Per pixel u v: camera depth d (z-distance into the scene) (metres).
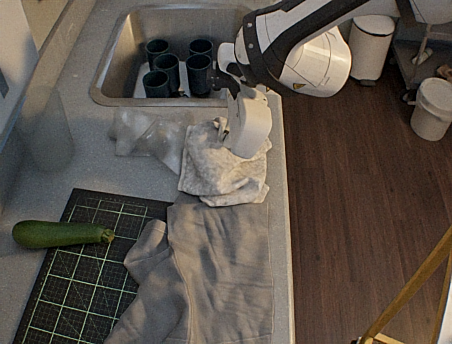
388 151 2.077
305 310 1.577
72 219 0.779
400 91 2.370
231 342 0.636
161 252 0.718
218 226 0.758
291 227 1.812
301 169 2.010
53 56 1.015
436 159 2.042
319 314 1.565
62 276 0.705
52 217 0.786
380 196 1.905
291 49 0.496
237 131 0.693
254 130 0.663
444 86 2.069
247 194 0.763
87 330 0.645
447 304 0.653
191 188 0.803
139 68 1.367
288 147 2.098
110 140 0.909
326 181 1.964
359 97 2.331
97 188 0.829
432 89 2.055
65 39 1.083
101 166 0.864
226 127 0.790
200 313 0.667
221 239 0.746
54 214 0.790
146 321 0.642
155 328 0.637
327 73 0.556
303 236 1.783
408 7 0.405
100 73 1.053
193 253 0.724
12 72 0.631
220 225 0.758
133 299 0.681
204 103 0.973
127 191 0.824
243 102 0.680
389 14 0.426
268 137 0.909
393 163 2.028
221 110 0.963
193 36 1.319
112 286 0.695
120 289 0.692
